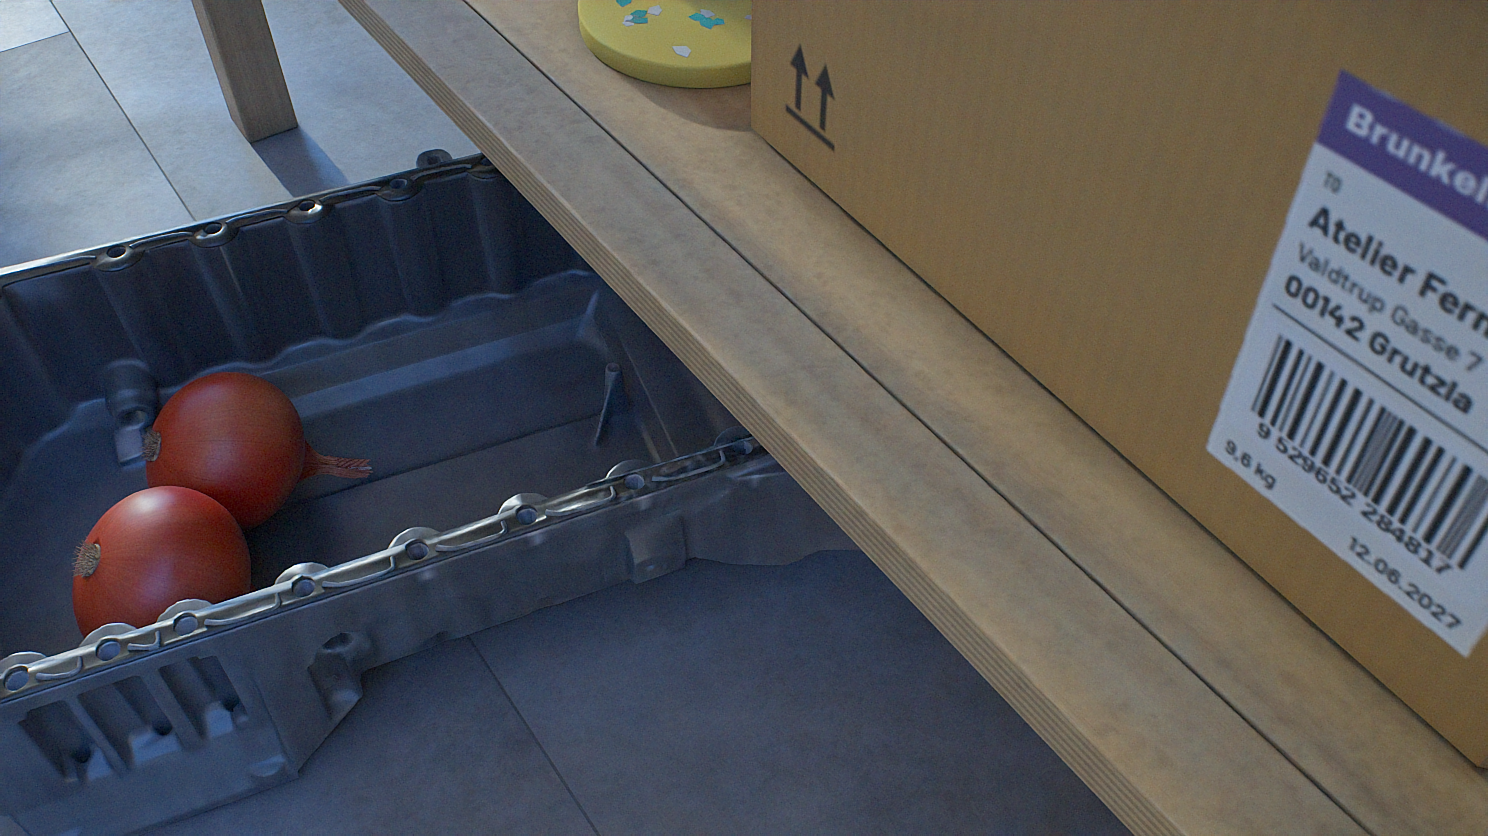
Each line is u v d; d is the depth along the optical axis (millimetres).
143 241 580
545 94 476
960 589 324
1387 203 248
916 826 513
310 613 475
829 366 378
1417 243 246
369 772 530
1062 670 308
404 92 871
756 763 532
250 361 643
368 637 505
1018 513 341
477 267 664
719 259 411
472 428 652
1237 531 323
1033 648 312
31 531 584
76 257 573
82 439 616
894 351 382
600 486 507
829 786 525
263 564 592
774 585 593
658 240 418
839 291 401
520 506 500
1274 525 311
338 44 912
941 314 393
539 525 494
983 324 382
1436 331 251
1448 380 253
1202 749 293
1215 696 303
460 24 510
